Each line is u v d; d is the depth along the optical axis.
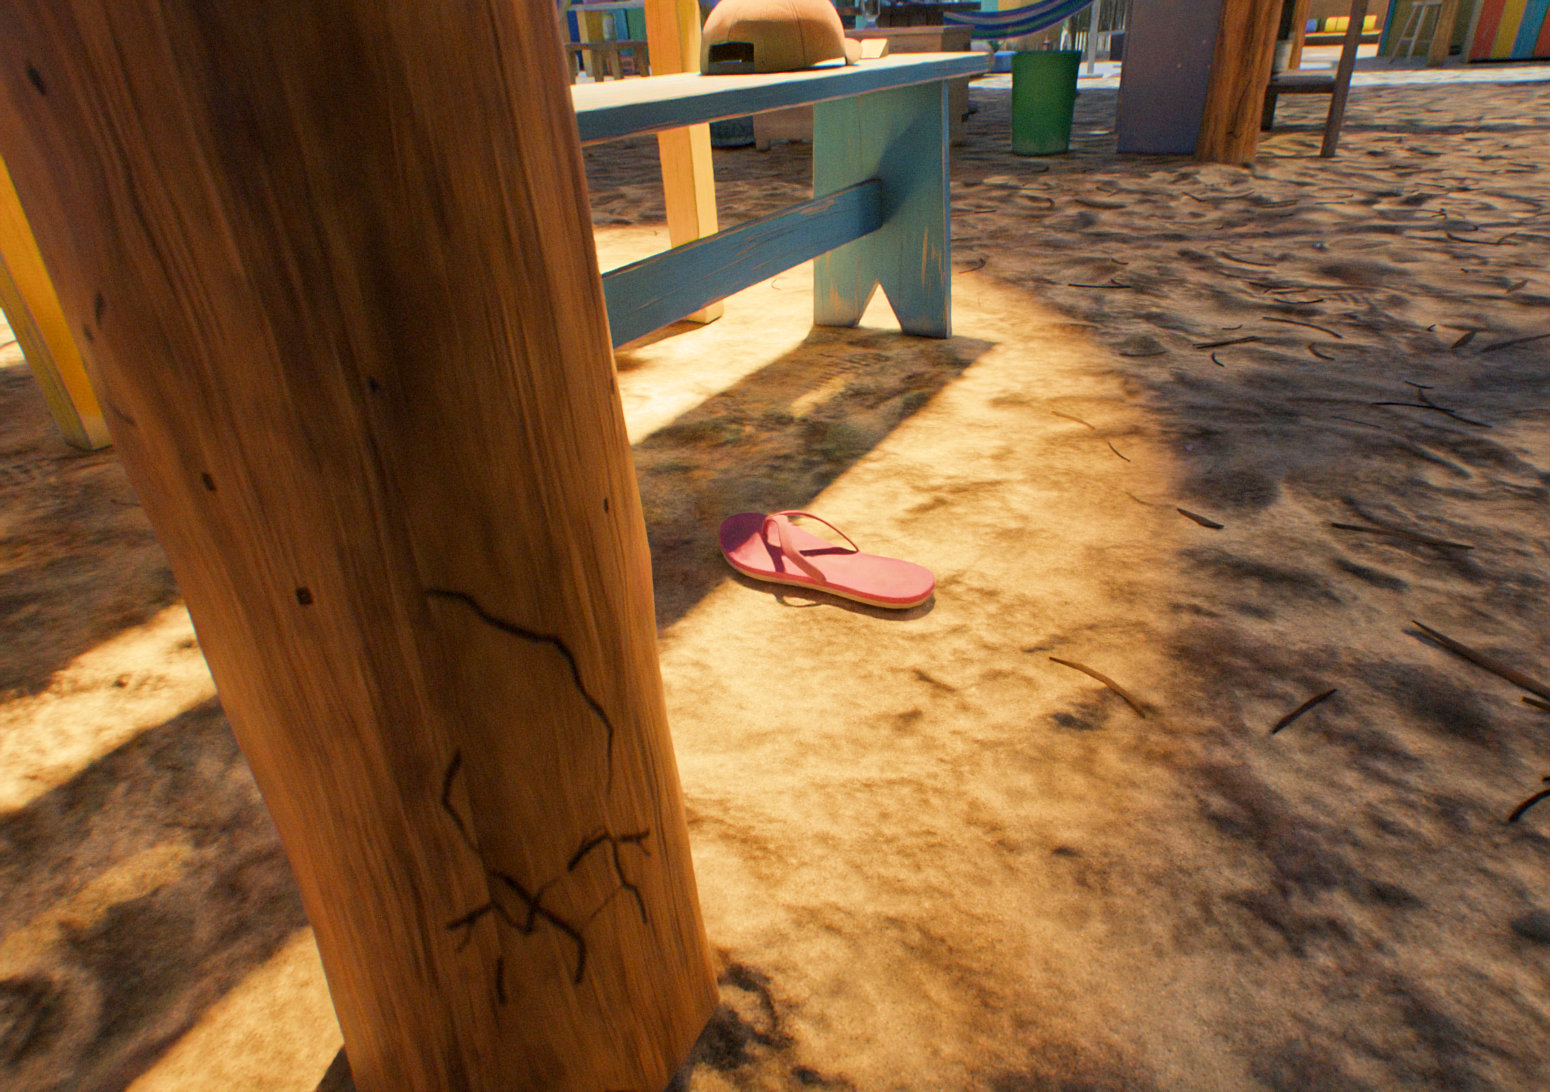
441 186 0.268
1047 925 0.594
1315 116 4.705
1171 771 0.715
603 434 0.352
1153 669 0.827
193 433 0.286
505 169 0.284
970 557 1.005
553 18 0.298
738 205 2.994
